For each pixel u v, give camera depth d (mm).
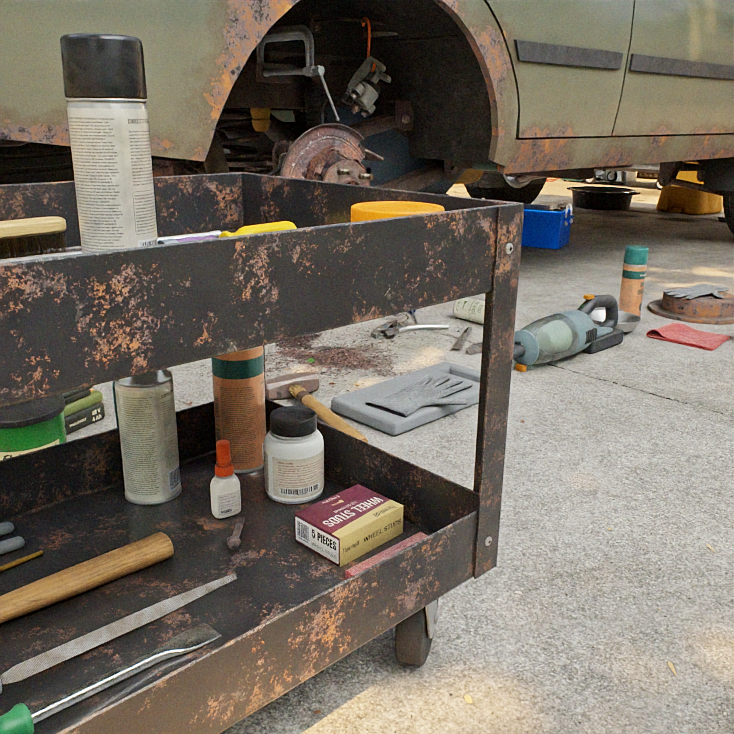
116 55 597
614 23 2127
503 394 708
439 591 718
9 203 765
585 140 2221
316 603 600
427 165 2310
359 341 1997
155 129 1296
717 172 3279
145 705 506
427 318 2228
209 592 720
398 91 2122
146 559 744
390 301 576
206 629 666
